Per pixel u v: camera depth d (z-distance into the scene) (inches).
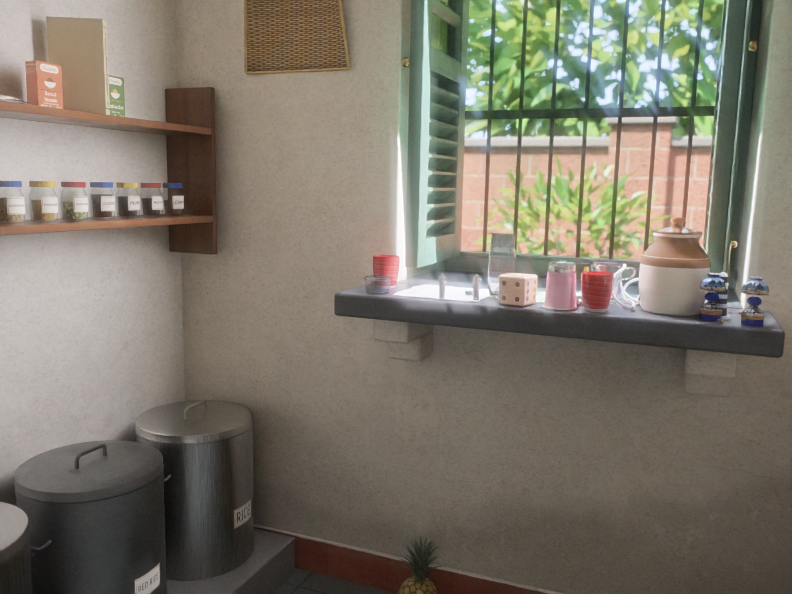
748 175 74.94
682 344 60.25
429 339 78.92
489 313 66.18
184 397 94.69
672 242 62.54
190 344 93.23
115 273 81.46
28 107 61.37
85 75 69.86
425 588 76.61
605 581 76.71
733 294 76.62
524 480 78.62
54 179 72.65
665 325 60.56
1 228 59.83
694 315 63.11
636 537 74.85
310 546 89.78
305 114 82.71
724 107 63.70
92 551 63.40
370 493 86.10
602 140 222.52
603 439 74.80
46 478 64.50
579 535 77.12
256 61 83.73
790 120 64.72
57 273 73.89
